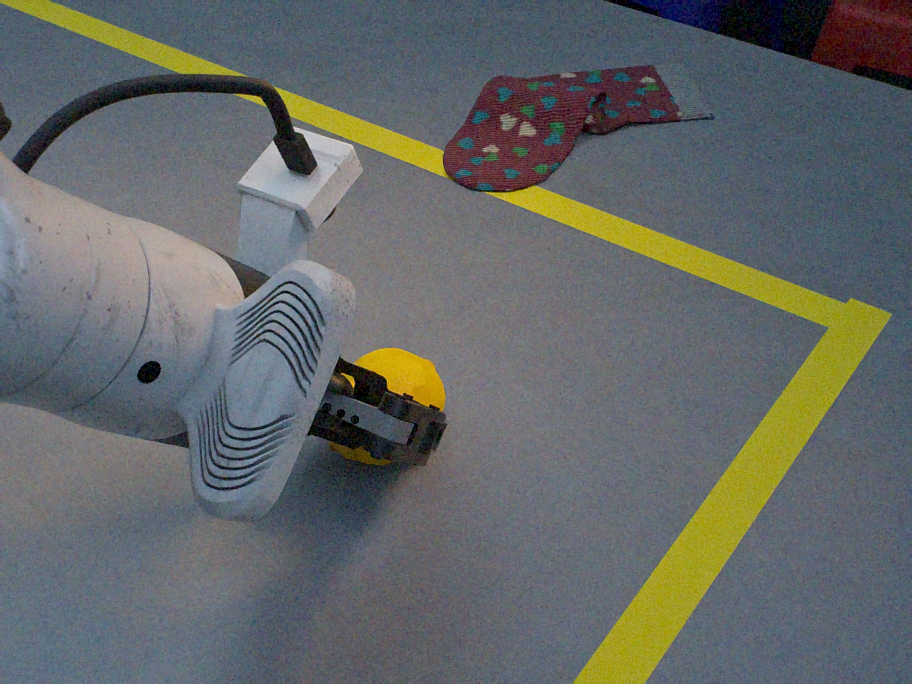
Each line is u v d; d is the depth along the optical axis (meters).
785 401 0.614
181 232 0.730
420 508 0.565
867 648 0.505
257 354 0.389
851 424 0.602
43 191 0.349
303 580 0.535
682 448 0.591
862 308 0.668
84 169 0.783
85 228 0.354
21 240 0.331
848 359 0.637
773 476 0.577
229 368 0.393
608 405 0.614
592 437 0.598
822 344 0.646
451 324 0.663
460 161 0.778
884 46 1.546
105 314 0.356
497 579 0.534
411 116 0.827
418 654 0.506
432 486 0.575
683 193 0.754
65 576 0.538
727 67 0.871
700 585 0.530
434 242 0.719
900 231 0.721
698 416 0.608
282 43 0.907
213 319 0.399
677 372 0.632
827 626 0.513
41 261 0.335
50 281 0.337
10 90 0.861
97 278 0.353
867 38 1.552
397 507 0.566
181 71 0.877
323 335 0.386
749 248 0.711
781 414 0.607
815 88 0.847
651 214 0.738
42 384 0.355
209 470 0.387
